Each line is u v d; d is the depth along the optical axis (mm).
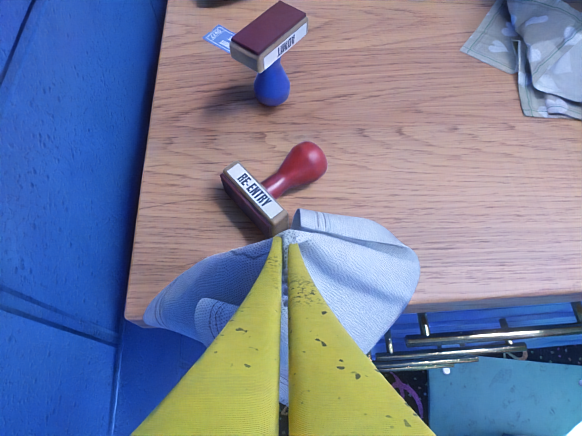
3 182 206
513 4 376
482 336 356
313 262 166
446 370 1067
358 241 259
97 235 313
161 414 62
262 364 75
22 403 210
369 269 194
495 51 370
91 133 310
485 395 1046
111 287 333
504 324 503
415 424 61
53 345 243
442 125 331
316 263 167
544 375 1068
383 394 67
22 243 219
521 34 362
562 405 1032
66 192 269
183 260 277
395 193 301
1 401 194
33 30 237
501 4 398
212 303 186
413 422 61
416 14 397
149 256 278
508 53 369
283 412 1042
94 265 305
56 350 246
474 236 285
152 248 281
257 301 100
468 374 1071
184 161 315
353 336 226
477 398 1043
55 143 258
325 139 324
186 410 63
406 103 342
